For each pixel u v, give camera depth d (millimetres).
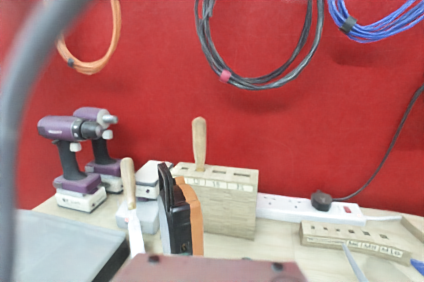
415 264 432
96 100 700
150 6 568
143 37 599
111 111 700
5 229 65
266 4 505
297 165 614
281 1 496
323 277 397
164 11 564
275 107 577
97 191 599
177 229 297
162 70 617
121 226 522
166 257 108
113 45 549
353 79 512
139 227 455
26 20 667
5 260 65
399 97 500
